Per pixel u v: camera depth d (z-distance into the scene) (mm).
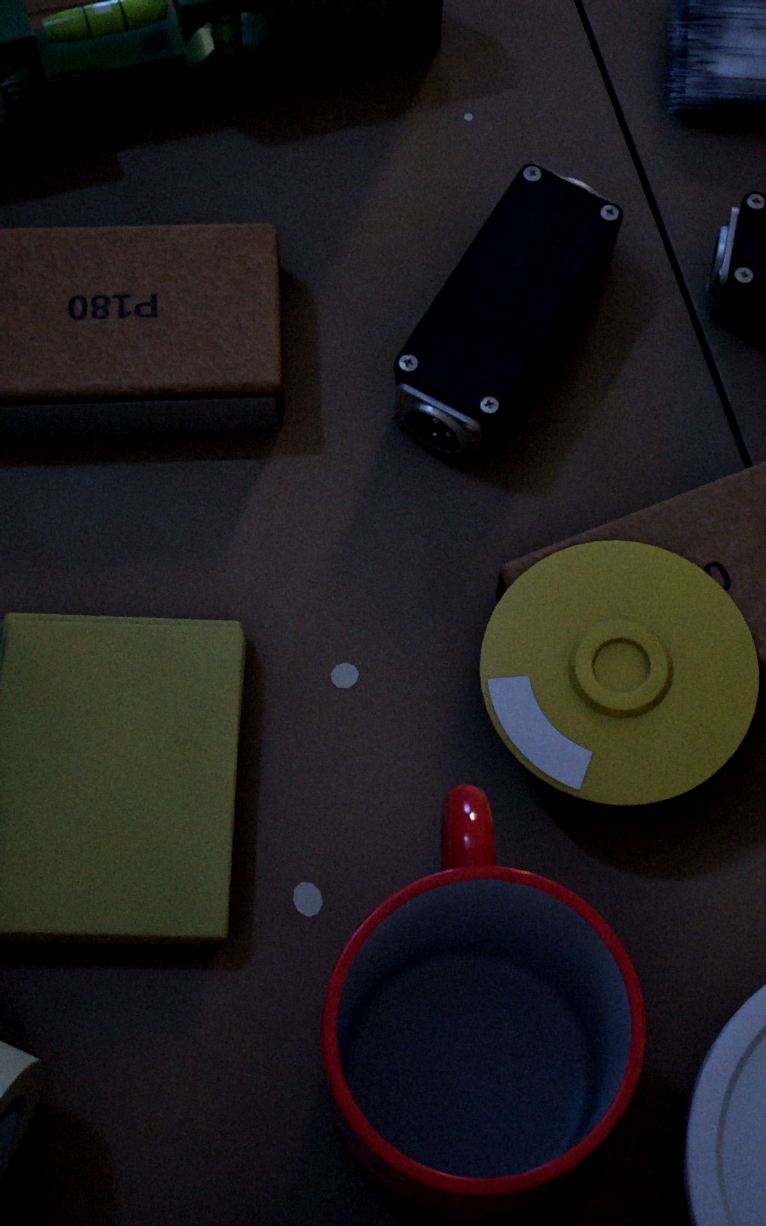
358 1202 553
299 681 610
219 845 575
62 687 588
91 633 595
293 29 670
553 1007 576
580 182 662
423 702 612
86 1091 557
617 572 603
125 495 628
